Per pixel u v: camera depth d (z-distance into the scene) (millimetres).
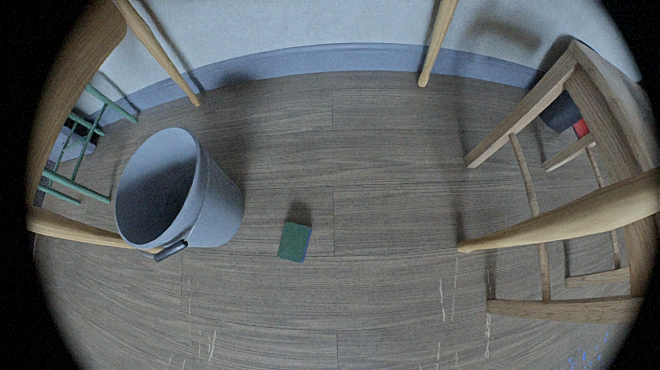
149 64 545
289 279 486
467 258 488
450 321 433
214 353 408
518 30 478
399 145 609
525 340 386
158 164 415
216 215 406
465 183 562
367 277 484
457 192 553
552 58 536
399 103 669
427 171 578
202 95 734
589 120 180
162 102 742
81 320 381
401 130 629
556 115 576
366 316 451
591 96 167
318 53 655
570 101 484
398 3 479
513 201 536
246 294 471
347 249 510
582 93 182
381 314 451
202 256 505
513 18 440
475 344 403
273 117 662
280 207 552
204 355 404
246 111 680
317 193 563
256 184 578
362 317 450
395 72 729
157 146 385
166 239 285
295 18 524
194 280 481
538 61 576
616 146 139
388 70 734
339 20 543
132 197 353
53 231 168
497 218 521
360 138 621
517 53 573
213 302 461
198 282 479
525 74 647
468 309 440
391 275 484
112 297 439
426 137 619
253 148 621
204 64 630
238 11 465
